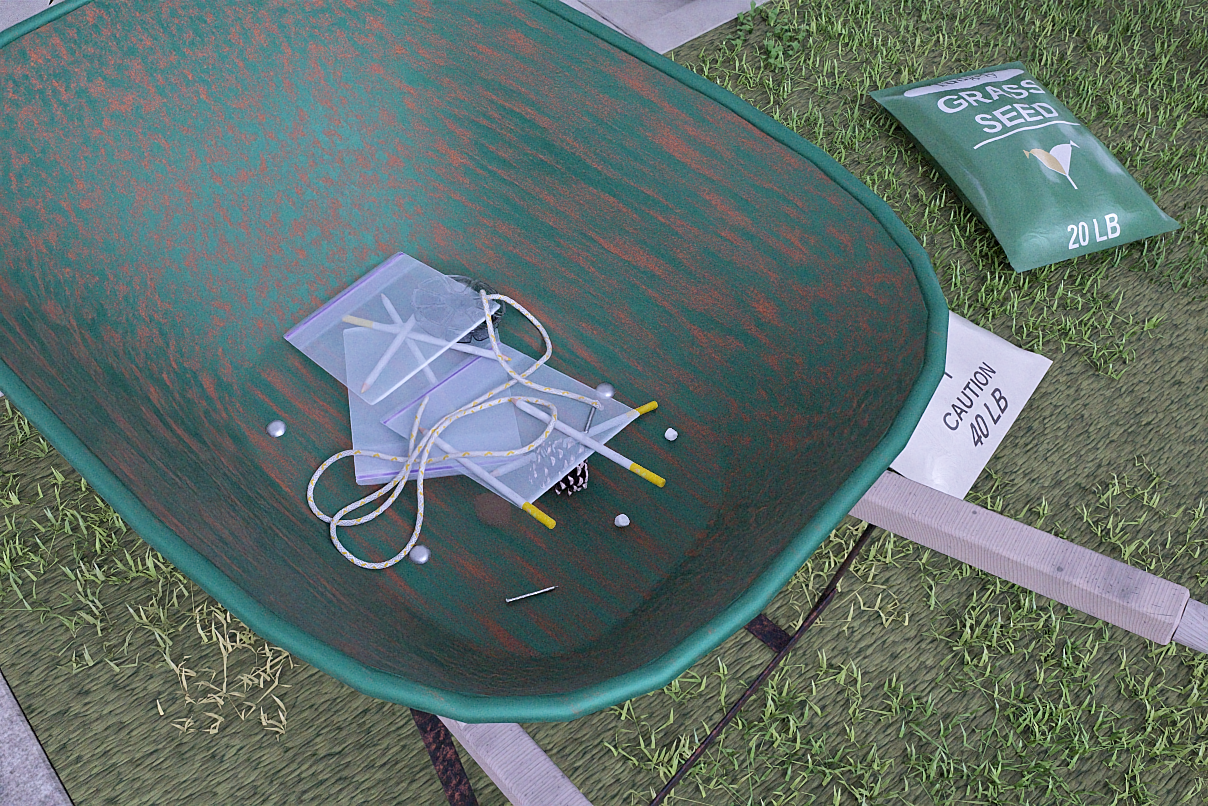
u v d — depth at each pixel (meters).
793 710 1.394
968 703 1.421
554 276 1.225
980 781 1.359
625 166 1.138
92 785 1.331
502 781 0.918
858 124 2.138
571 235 1.200
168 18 1.181
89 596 1.479
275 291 1.206
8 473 1.605
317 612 0.801
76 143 1.115
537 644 0.990
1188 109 2.200
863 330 0.970
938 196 1.976
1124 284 1.891
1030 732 1.398
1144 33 2.361
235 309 1.180
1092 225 1.875
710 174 1.080
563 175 1.188
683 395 1.154
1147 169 2.080
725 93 1.051
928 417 1.595
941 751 1.361
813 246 1.018
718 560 0.948
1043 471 1.647
